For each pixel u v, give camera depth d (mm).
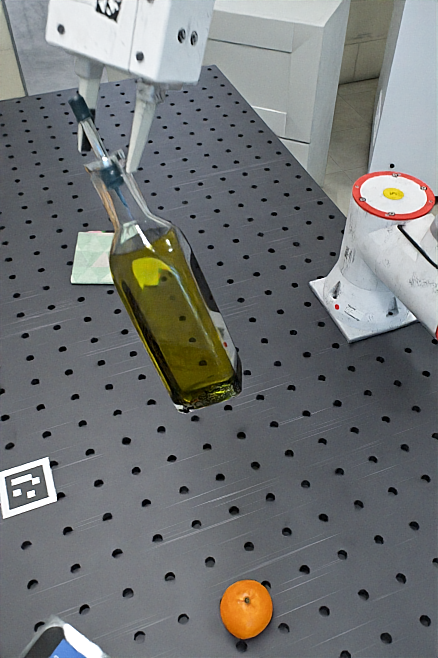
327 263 1083
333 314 979
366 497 775
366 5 2846
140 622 673
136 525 749
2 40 2411
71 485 787
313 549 729
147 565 716
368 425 849
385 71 2365
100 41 393
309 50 1776
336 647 655
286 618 676
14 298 1023
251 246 1115
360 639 661
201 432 842
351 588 698
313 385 897
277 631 666
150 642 659
